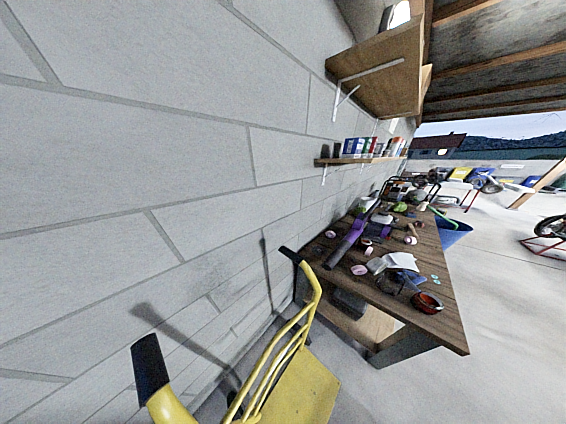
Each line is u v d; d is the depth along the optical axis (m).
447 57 1.240
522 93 1.910
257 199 0.429
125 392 0.353
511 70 1.400
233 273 0.482
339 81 0.492
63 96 0.153
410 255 0.781
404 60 0.394
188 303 0.390
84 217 0.196
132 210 0.230
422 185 3.024
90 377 0.281
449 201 3.192
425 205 1.432
